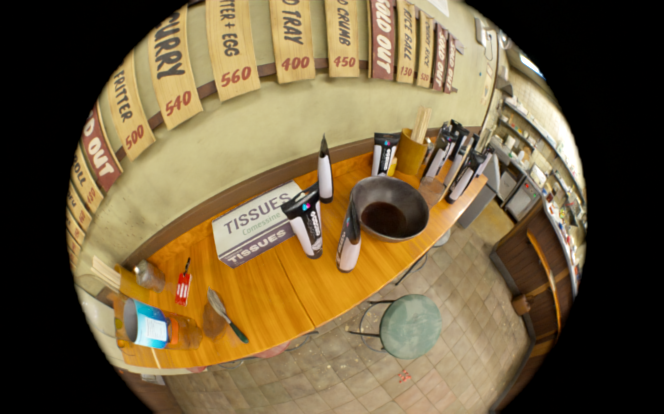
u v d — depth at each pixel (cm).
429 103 43.1
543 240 43.5
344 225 21.0
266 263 32.7
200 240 36.0
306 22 11.5
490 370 39.7
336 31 14.6
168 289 26.8
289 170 37.4
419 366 70.7
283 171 36.6
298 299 28.3
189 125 18.3
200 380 55.7
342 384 69.9
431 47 20.0
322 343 90.4
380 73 24.8
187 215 28.9
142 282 19.6
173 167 21.3
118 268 16.0
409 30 15.1
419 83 30.9
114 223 14.1
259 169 34.6
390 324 49.2
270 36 13.1
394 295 108.3
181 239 31.5
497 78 37.8
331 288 29.4
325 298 28.2
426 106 43.8
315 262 32.7
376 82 30.1
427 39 17.4
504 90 56.0
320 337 93.1
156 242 26.1
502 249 96.4
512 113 81.4
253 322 25.1
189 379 51.7
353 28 14.5
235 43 10.4
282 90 23.6
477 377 42.6
